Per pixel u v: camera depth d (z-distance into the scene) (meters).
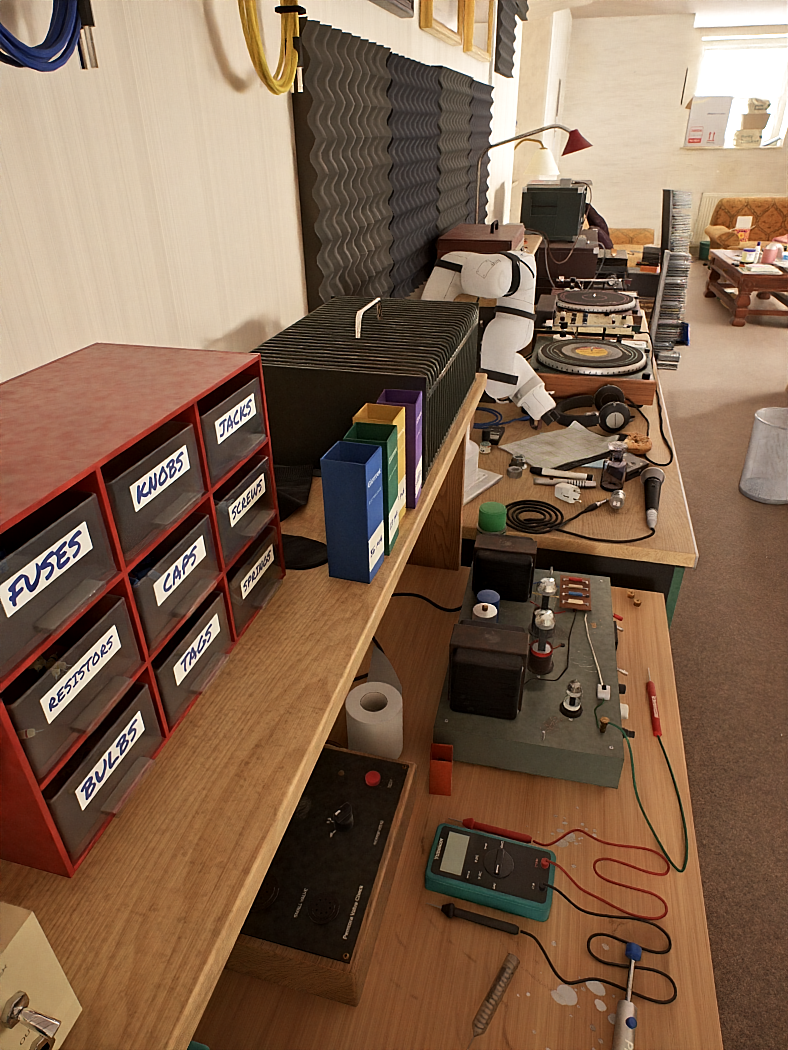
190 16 0.743
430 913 0.736
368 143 1.279
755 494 3.195
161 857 0.377
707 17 7.200
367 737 0.874
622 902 0.745
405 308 0.991
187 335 0.813
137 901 0.355
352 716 0.870
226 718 0.466
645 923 0.725
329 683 0.494
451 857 0.764
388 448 0.588
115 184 0.659
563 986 0.672
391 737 0.884
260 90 0.912
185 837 0.387
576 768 0.856
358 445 0.580
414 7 1.557
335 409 0.757
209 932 0.341
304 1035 0.638
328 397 0.752
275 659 0.517
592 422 1.731
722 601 2.493
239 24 0.841
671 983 0.674
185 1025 0.310
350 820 0.740
